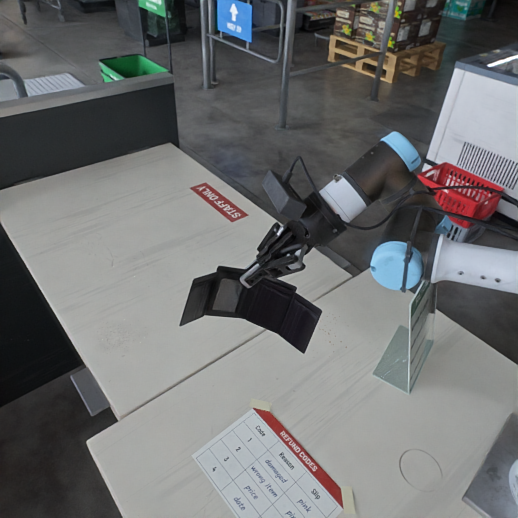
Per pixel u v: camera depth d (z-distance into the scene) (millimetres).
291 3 3237
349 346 889
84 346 863
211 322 923
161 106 1472
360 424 760
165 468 691
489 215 2644
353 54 5150
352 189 607
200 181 1361
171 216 1211
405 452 726
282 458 708
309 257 1099
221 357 862
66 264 1044
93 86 1328
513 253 508
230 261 1075
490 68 2581
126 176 1366
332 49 5367
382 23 4747
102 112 1356
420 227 566
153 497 658
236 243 1131
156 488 668
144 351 859
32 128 1254
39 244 1097
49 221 1171
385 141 606
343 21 5122
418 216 573
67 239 1116
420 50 4945
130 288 991
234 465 697
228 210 1244
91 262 1053
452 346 900
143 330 899
